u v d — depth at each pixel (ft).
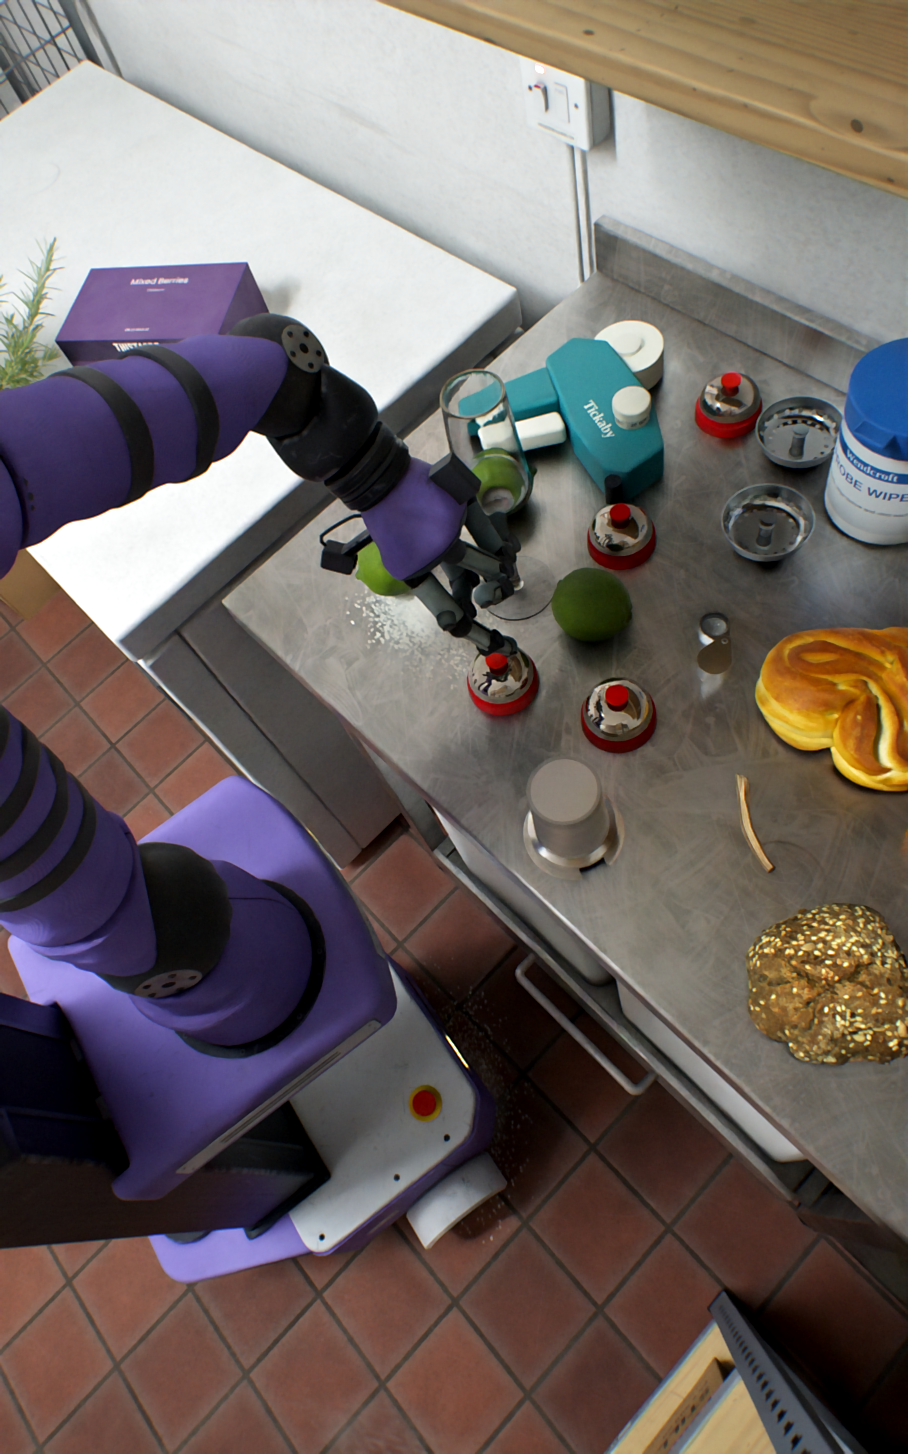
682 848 2.459
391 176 4.175
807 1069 2.172
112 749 6.532
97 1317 4.953
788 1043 2.204
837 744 2.394
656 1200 4.662
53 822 1.737
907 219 2.494
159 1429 4.672
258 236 4.132
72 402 1.548
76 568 3.473
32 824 1.694
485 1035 5.179
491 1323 4.577
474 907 5.509
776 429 2.936
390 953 5.492
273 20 3.998
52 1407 4.813
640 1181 4.713
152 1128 2.702
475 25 2.015
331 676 2.919
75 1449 4.711
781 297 2.965
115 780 6.414
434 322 3.657
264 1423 4.590
